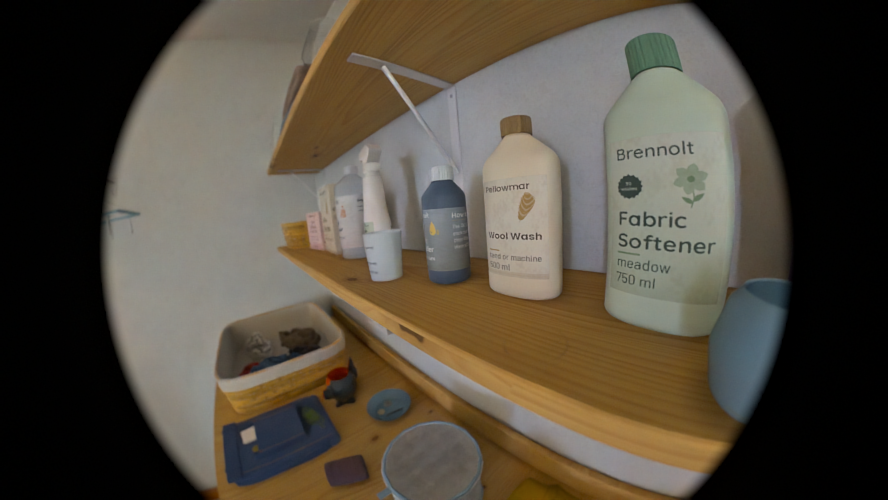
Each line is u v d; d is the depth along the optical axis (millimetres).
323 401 635
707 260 117
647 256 146
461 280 313
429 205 299
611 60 230
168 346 707
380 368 799
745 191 157
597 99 257
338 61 295
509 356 151
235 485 313
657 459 72
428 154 503
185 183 756
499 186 236
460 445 377
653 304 146
